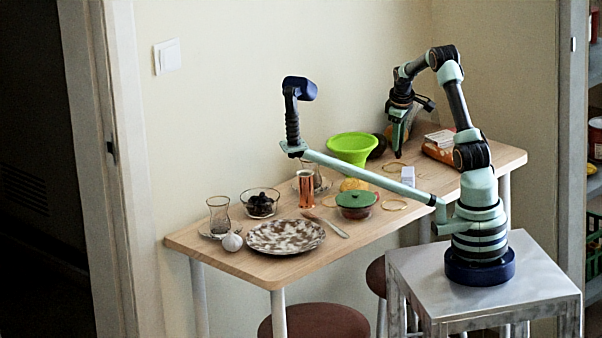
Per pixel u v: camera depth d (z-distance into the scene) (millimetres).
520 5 4295
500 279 3833
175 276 4075
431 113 4489
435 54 3866
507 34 4361
